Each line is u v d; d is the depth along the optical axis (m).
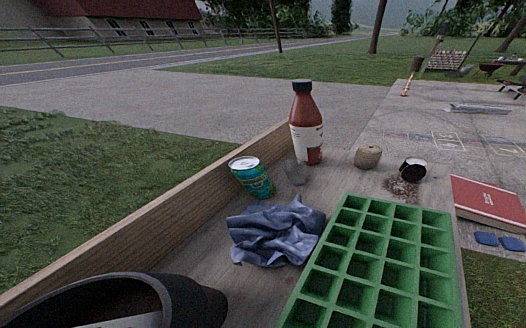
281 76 5.217
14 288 0.160
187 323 0.133
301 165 0.465
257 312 0.224
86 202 1.445
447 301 0.201
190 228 0.302
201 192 0.293
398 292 0.200
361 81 4.817
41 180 1.638
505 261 1.108
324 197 0.377
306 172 0.443
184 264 0.270
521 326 0.866
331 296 0.201
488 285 1.004
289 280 0.253
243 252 0.232
